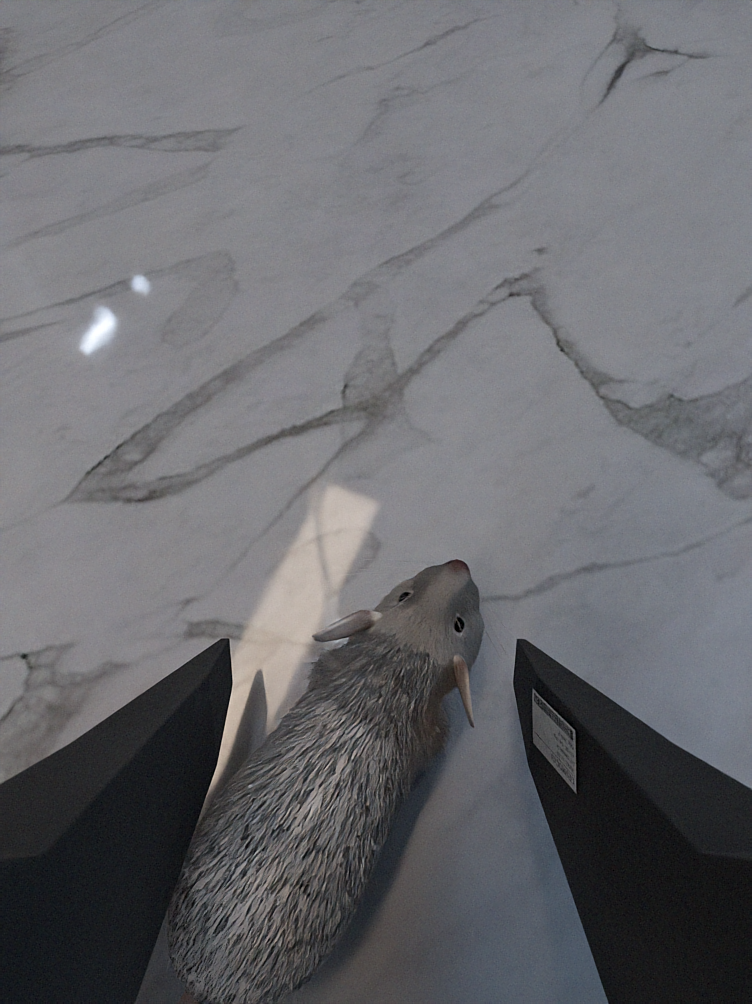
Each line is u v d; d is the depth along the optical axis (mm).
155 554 148
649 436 162
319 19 228
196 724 102
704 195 195
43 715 134
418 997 116
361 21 227
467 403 165
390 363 170
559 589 146
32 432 161
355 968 117
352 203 193
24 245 185
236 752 132
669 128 207
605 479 157
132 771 83
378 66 218
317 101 211
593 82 215
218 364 169
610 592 146
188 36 223
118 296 178
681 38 225
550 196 195
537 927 120
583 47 223
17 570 147
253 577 146
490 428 162
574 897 96
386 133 205
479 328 175
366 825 102
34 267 182
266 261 184
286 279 181
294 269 182
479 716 135
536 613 144
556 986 116
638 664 139
